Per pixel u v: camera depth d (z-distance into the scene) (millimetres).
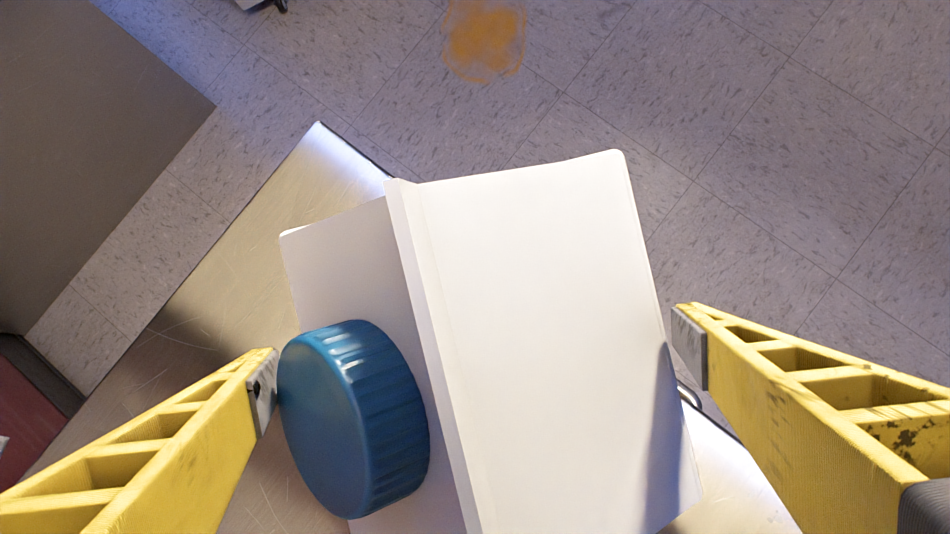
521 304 116
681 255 1346
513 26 1470
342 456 114
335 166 478
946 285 1279
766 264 1324
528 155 1418
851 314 1290
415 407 113
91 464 93
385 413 110
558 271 122
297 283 142
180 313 473
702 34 1418
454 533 115
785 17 1404
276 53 1527
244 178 1484
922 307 1278
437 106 1460
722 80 1397
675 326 133
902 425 79
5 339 1425
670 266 1345
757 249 1331
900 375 90
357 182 474
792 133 1361
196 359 466
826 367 100
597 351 126
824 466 81
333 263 128
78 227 1409
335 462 116
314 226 131
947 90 1340
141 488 81
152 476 84
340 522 436
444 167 1435
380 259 115
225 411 108
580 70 1436
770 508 408
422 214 104
